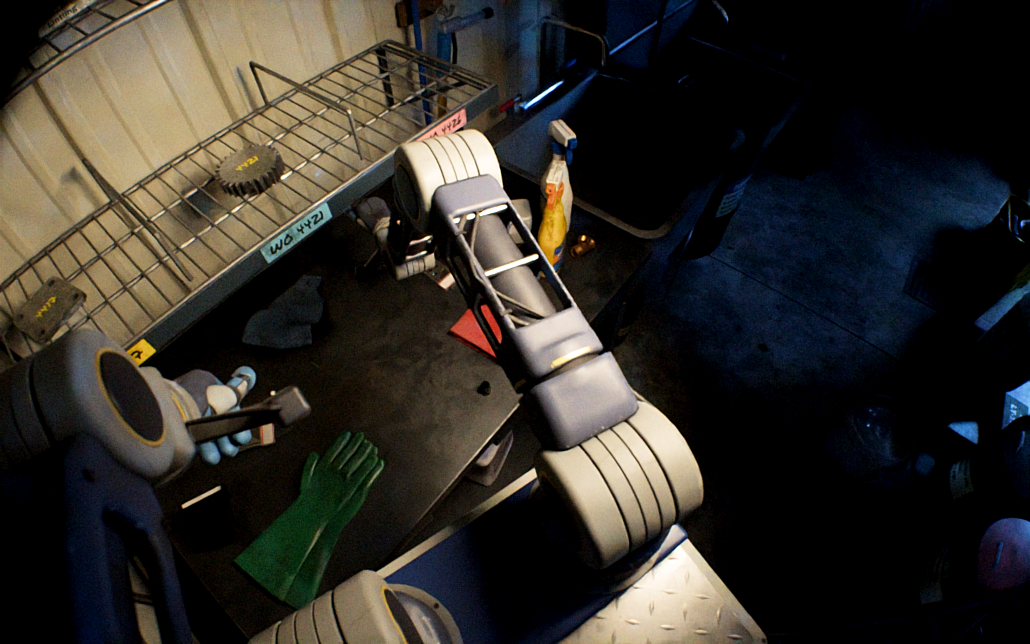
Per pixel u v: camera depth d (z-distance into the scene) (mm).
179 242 907
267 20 815
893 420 1659
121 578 144
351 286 1103
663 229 1212
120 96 685
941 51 3205
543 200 1159
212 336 1000
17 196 625
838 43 1767
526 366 430
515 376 446
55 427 156
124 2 614
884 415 1670
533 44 1466
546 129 1542
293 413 255
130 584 149
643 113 1614
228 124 865
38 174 636
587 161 1847
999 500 1320
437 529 1438
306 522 804
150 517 169
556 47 1537
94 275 796
